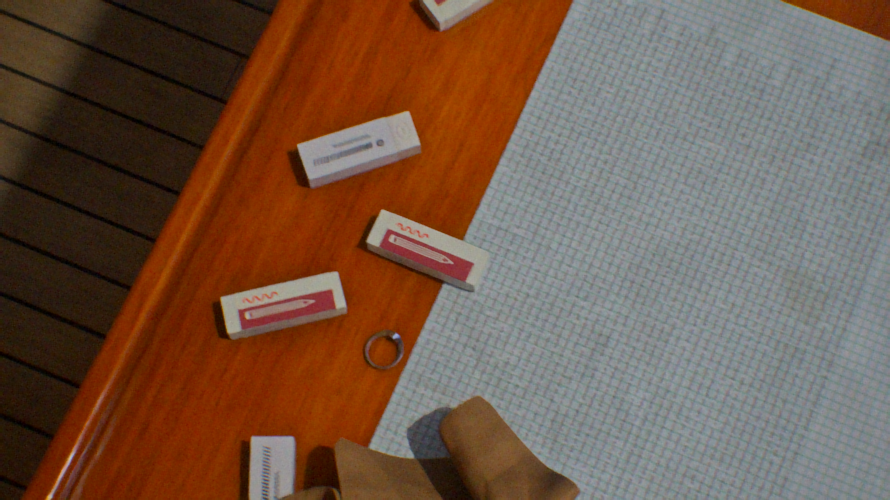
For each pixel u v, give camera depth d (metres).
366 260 1.088
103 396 1.042
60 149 1.907
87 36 1.946
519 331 1.074
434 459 1.049
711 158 1.106
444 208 1.098
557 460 1.050
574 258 1.087
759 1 1.138
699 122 1.113
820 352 1.069
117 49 1.941
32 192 1.893
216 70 1.934
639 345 1.071
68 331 1.848
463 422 1.014
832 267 1.085
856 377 1.065
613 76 1.123
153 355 1.071
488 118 1.116
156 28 1.948
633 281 1.083
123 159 1.904
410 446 1.053
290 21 1.111
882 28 1.133
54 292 1.860
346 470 1.011
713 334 1.073
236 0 1.958
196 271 1.086
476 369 1.067
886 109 1.116
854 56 1.126
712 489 1.045
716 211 1.096
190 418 1.059
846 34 1.131
